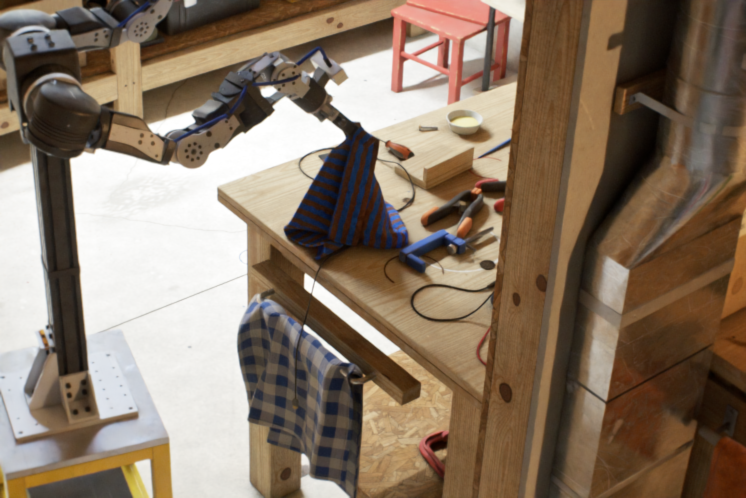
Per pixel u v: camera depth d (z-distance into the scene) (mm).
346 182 2627
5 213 4188
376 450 2978
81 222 4166
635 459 2286
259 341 2798
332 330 2674
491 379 2263
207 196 4315
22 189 4303
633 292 2037
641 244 1990
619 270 2019
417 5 4786
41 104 2242
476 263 2658
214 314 3822
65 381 2723
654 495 2393
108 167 4431
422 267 2614
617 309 2048
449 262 2657
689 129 1898
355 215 2647
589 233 2056
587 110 1915
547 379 2168
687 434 2365
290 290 2775
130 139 2319
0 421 2717
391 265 2641
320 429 2646
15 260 3989
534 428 2212
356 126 2583
